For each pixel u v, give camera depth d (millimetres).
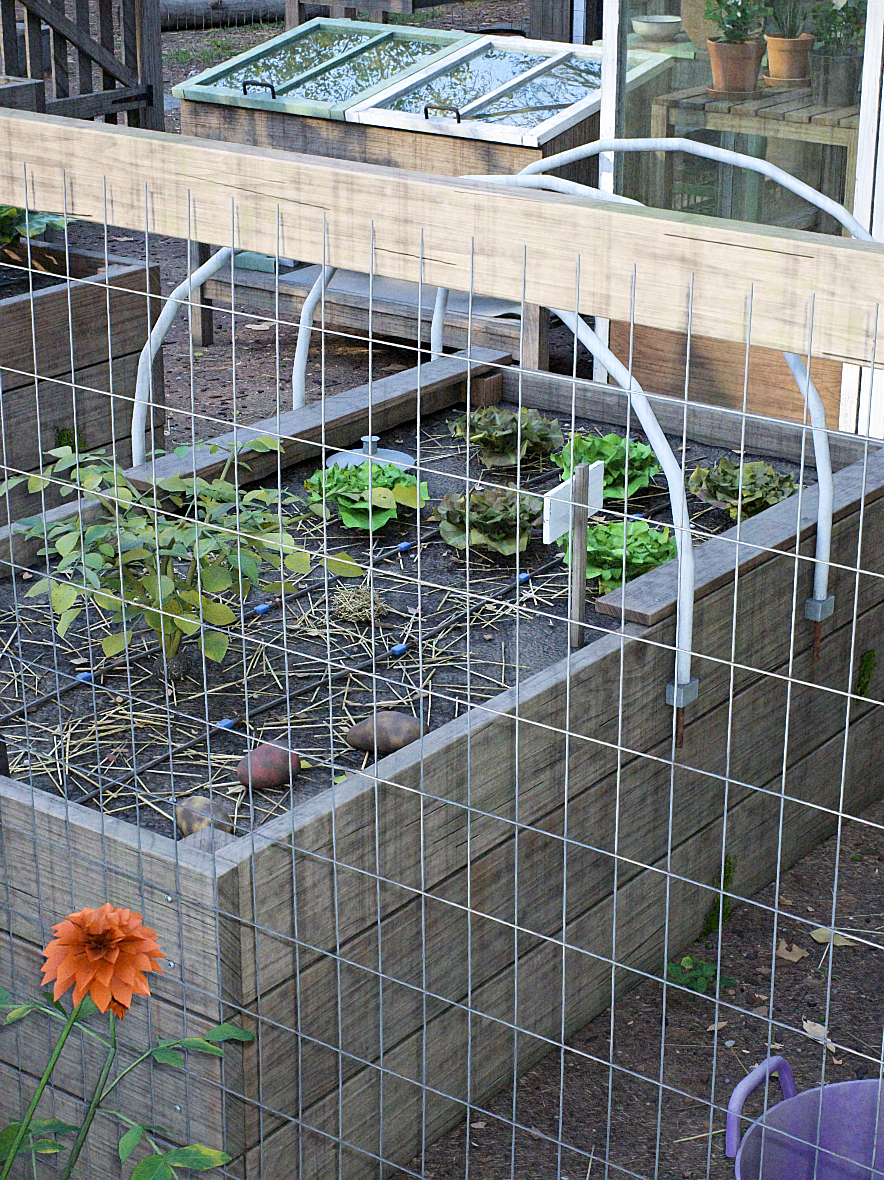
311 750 2928
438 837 2835
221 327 6792
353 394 4114
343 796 2671
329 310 6289
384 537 3664
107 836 2581
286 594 3429
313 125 6121
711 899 3486
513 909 3019
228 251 3496
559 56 6197
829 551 3499
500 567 3537
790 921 3535
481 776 2884
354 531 3684
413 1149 2950
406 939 2828
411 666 3169
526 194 1865
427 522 3719
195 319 6583
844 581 3617
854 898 3599
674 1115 3054
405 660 3188
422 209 1913
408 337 6150
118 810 2762
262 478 3938
